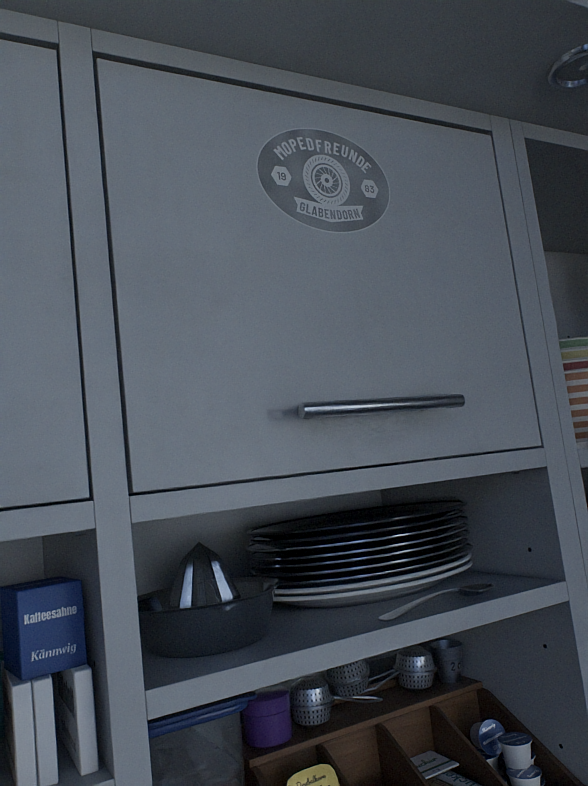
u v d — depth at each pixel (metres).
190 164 0.525
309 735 0.650
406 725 0.696
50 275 0.459
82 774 0.434
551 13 0.551
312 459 0.532
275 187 0.559
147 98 0.517
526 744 0.636
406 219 0.623
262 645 0.527
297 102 0.586
